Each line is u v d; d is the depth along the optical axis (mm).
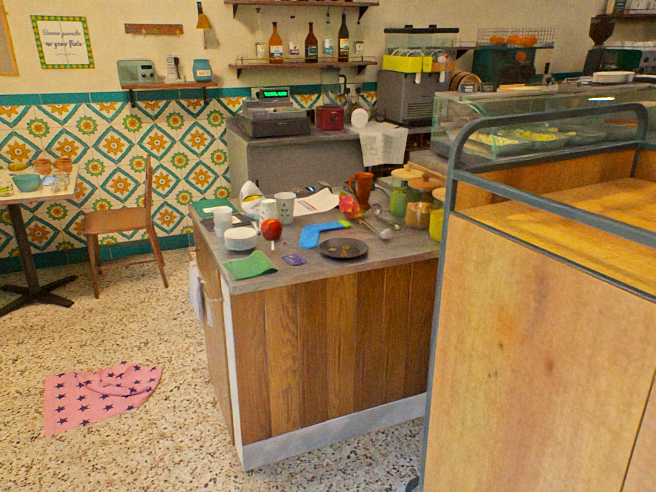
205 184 3838
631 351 856
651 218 1165
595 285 891
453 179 1169
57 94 3272
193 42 3459
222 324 1856
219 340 1985
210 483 1913
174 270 3591
